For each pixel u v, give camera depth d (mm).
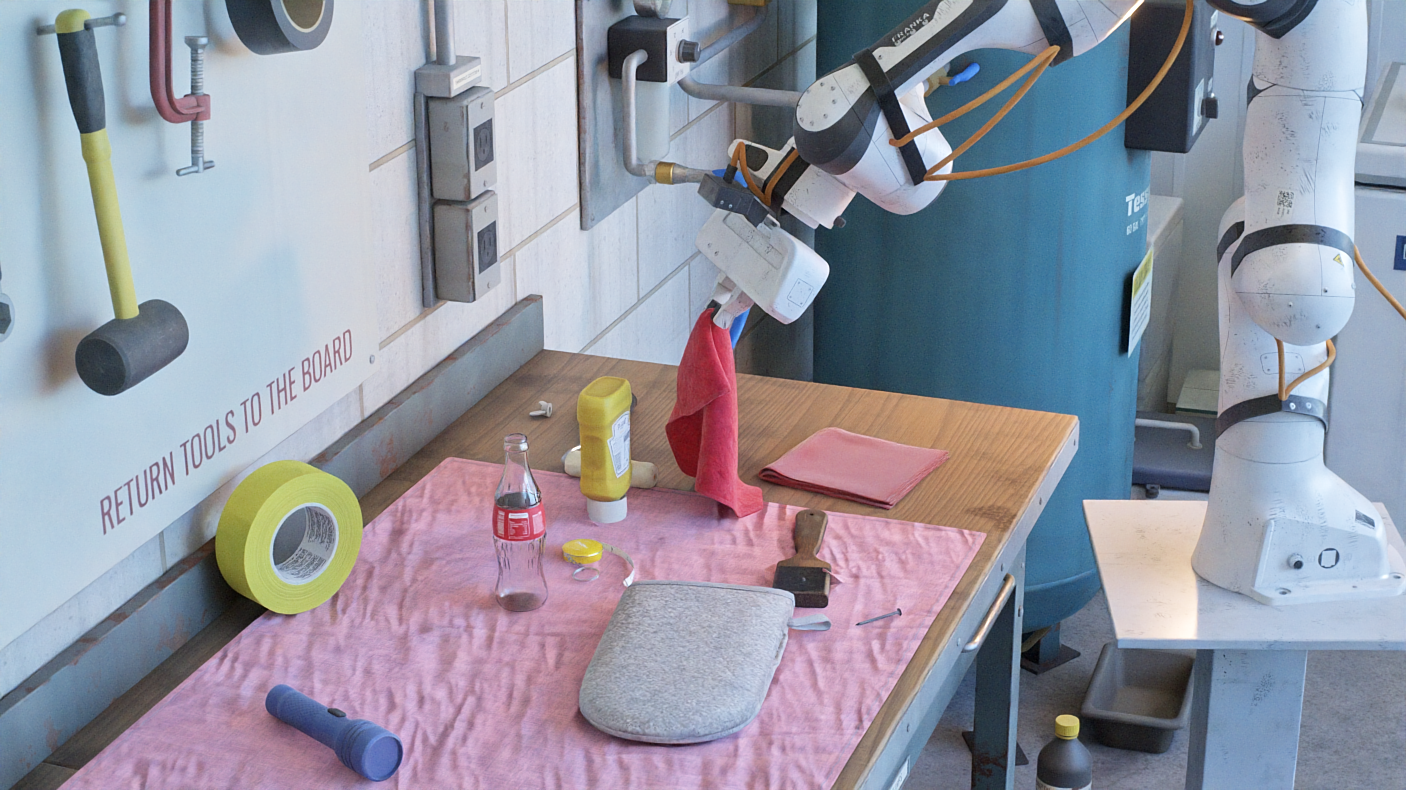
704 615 2298
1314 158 2338
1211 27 3549
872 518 2570
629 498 2625
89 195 2086
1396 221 3957
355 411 2642
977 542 2513
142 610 2235
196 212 2256
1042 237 3501
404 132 2671
